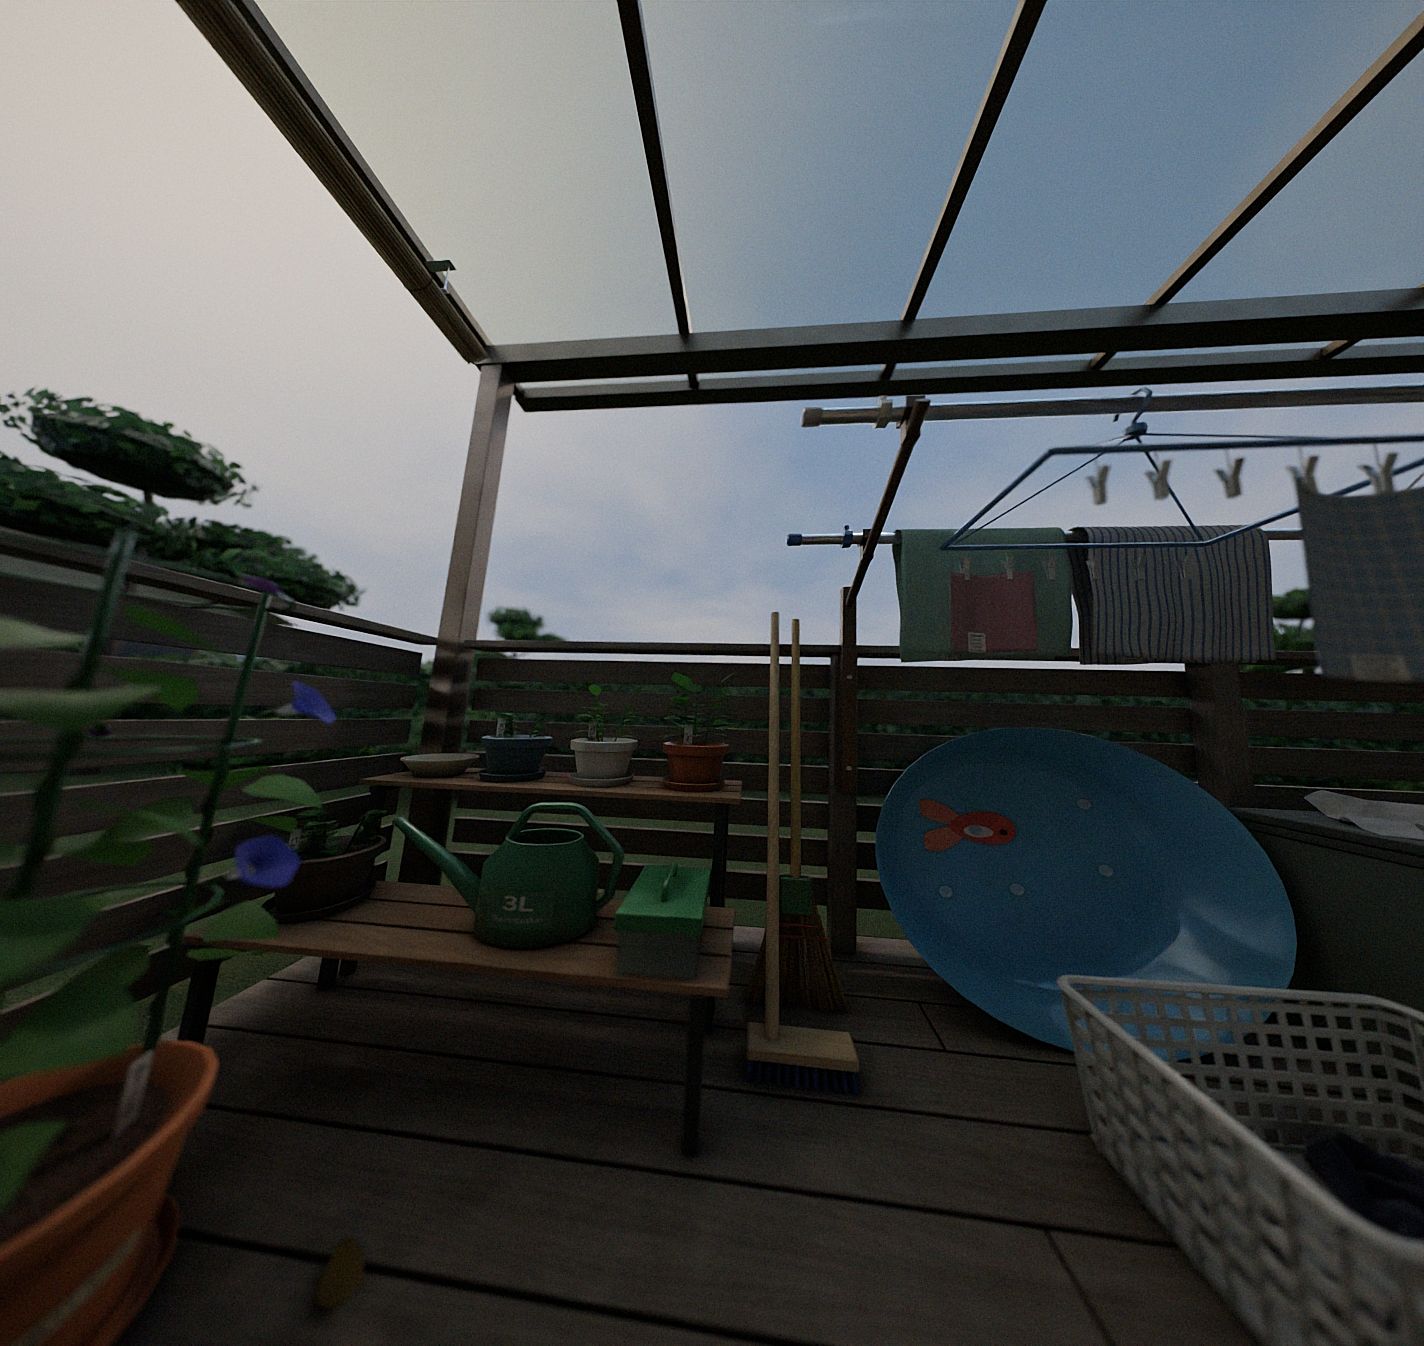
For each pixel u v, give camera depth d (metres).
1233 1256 0.389
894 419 0.680
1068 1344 0.366
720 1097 0.593
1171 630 0.792
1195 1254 0.421
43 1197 0.334
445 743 1.146
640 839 1.114
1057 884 0.926
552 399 1.543
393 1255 0.411
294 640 0.839
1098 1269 0.417
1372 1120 0.543
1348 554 0.468
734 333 1.248
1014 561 0.844
